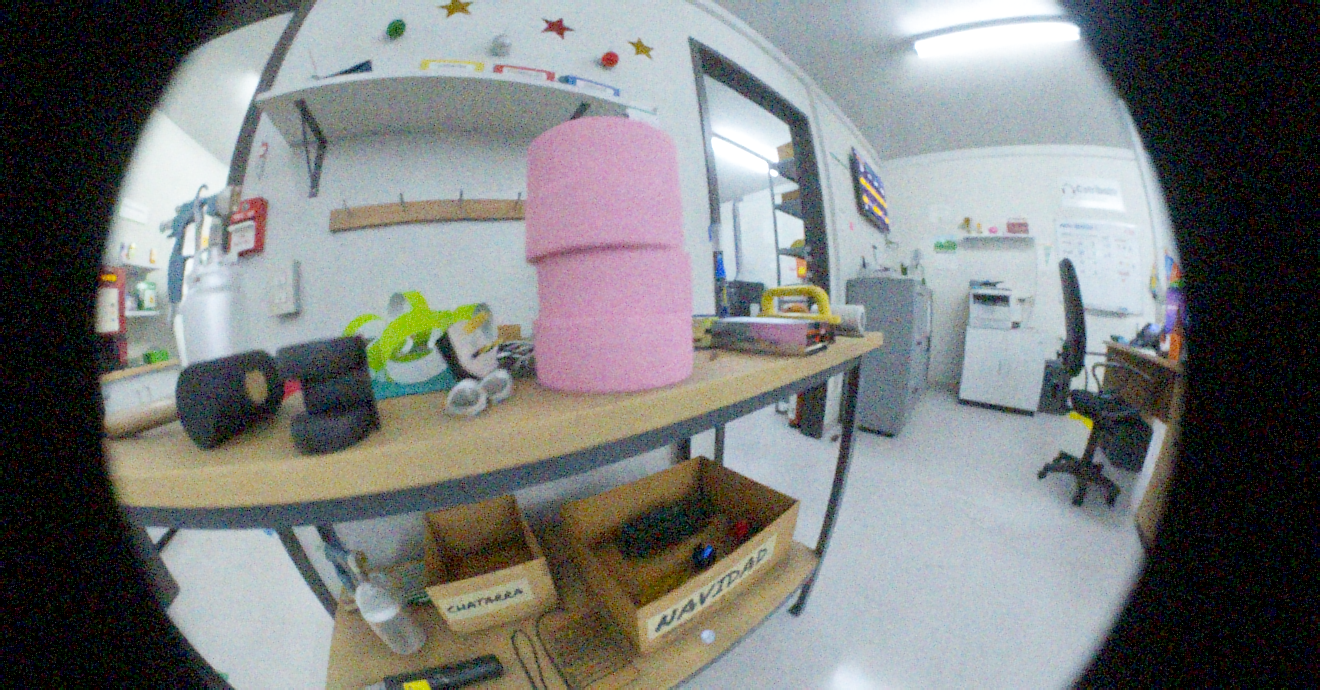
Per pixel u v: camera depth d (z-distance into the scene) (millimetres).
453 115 487
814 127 1478
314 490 87
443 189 572
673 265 213
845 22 809
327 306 457
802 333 281
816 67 1281
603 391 200
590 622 460
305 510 101
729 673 474
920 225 2243
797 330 285
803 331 280
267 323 363
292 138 289
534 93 482
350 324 240
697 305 1029
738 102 1869
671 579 550
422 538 607
